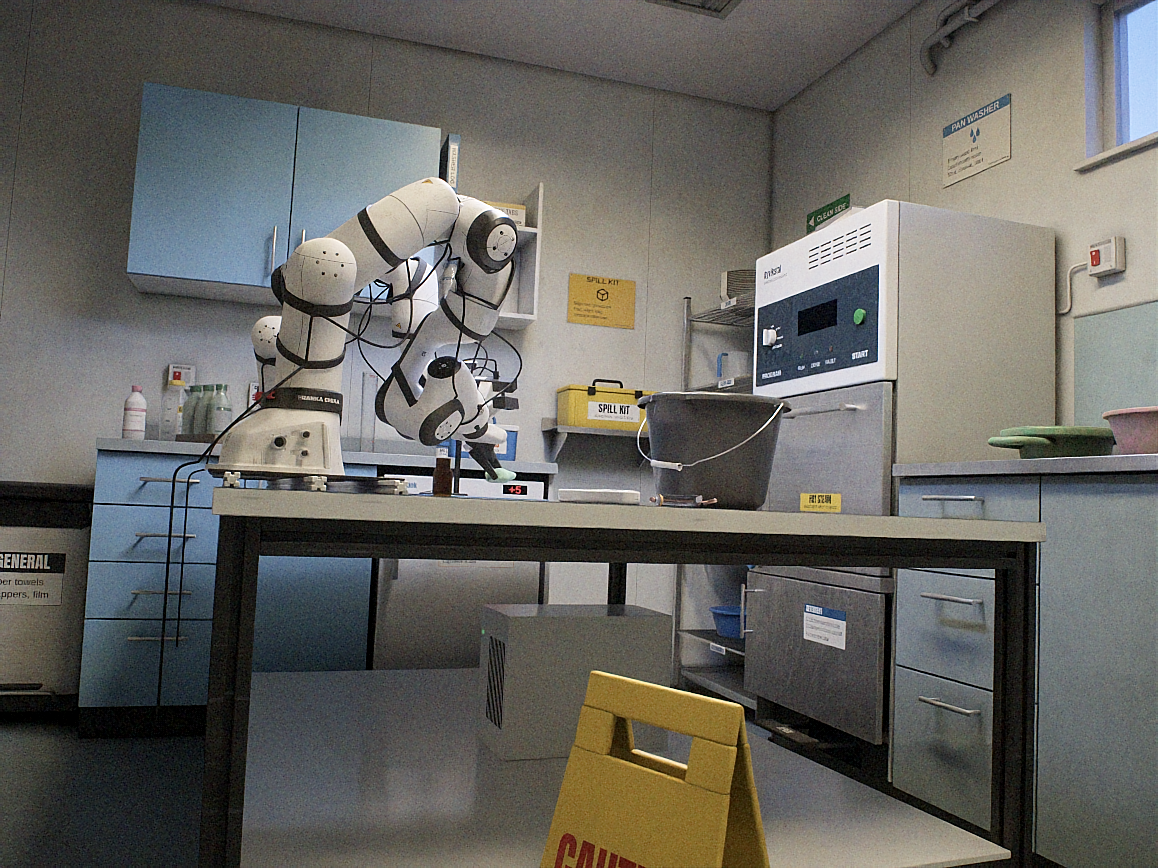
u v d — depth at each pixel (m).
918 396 2.375
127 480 2.727
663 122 4.000
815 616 2.563
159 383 3.306
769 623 2.795
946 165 3.036
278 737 1.961
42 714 2.940
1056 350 2.558
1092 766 1.696
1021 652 1.490
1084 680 1.728
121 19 3.336
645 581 3.846
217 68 3.432
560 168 3.838
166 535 2.711
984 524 1.464
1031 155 2.688
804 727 2.700
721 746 0.789
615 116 3.931
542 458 3.738
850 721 2.379
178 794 2.249
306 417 1.479
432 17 3.482
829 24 3.402
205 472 2.796
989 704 1.953
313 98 3.538
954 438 2.403
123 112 3.320
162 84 3.057
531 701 1.892
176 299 3.341
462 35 3.611
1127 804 1.620
